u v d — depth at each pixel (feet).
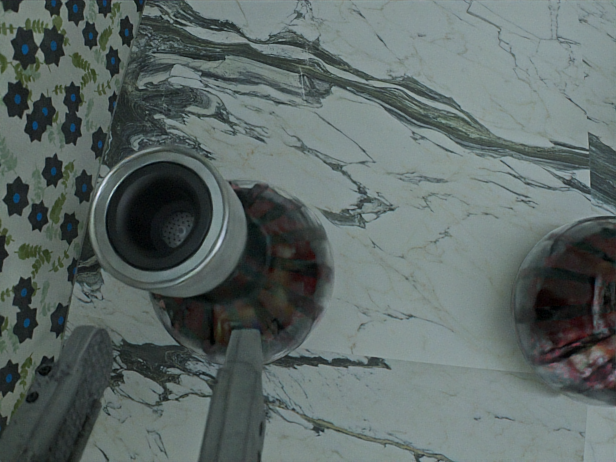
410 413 1.206
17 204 1.074
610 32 1.421
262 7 1.535
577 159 1.330
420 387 1.220
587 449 1.144
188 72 1.496
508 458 1.158
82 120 1.310
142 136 1.455
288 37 1.498
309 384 1.244
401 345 1.249
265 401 1.242
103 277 1.357
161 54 1.522
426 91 1.416
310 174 1.381
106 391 1.278
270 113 1.438
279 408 1.235
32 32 1.039
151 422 1.250
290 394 1.241
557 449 1.152
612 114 1.354
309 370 1.253
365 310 1.278
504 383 1.204
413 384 1.223
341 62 1.461
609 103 1.363
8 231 1.051
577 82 1.387
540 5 1.462
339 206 1.352
